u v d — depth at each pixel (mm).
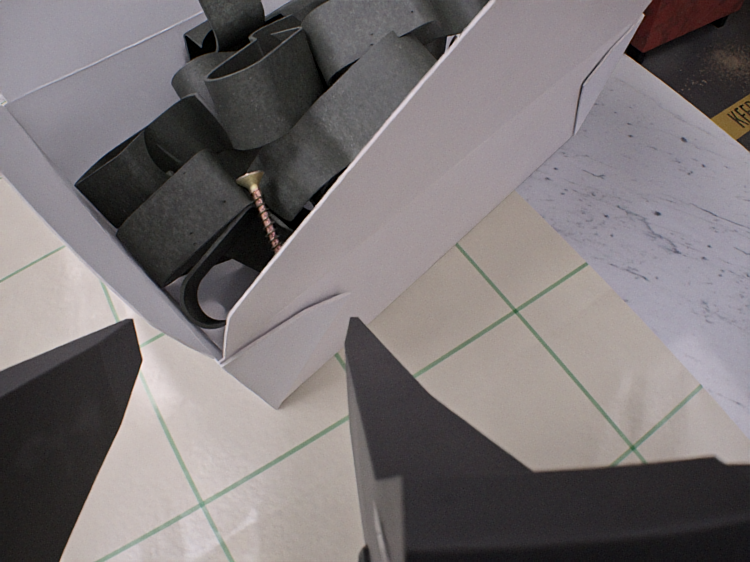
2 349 187
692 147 239
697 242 210
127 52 188
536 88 144
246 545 153
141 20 185
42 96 173
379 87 152
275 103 141
